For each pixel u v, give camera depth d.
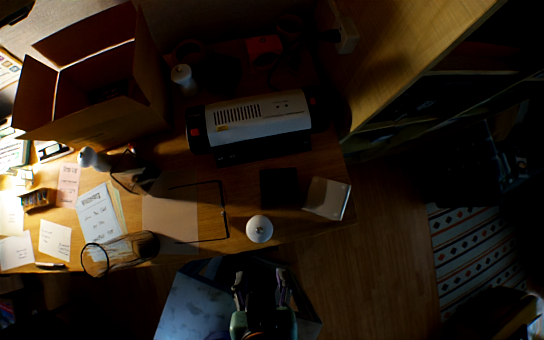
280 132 0.516
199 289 0.563
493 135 0.988
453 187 1.164
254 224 0.429
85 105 0.536
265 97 0.516
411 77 0.291
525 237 1.397
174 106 0.575
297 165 0.558
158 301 1.221
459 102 0.573
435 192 1.341
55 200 0.505
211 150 0.530
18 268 0.449
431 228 1.386
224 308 0.555
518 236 1.392
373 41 0.356
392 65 0.327
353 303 1.273
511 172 1.051
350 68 0.470
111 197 0.518
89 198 0.512
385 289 1.295
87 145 0.482
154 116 0.459
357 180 1.436
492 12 0.143
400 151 1.420
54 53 0.376
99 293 1.196
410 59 0.281
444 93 0.469
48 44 0.345
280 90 0.589
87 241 0.488
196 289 0.562
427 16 0.221
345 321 1.245
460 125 0.959
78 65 0.441
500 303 1.045
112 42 0.428
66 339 0.778
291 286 0.220
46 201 0.488
